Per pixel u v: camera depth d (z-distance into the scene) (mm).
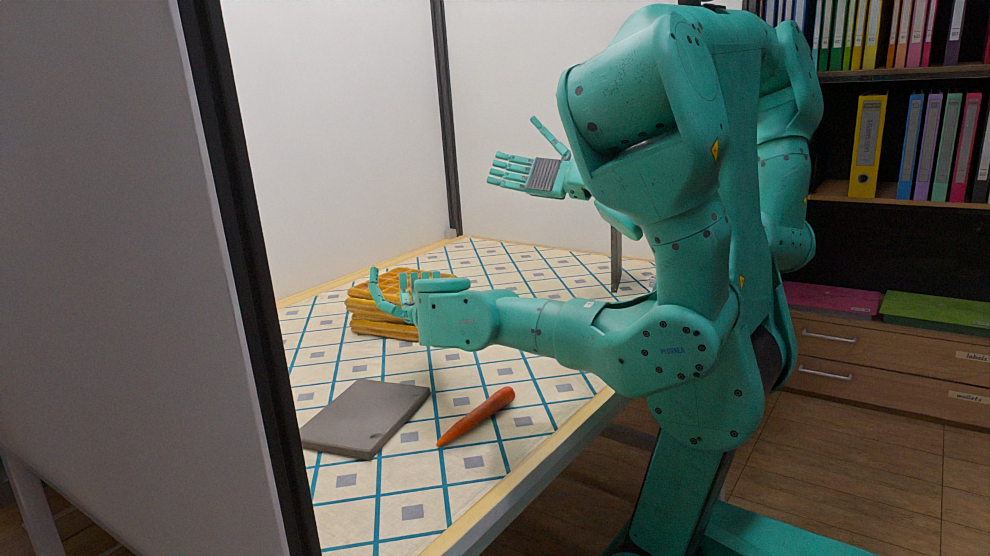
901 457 2001
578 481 1983
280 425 512
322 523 762
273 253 1515
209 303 474
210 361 500
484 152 1889
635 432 1831
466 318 846
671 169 613
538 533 1775
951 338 2041
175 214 465
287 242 1542
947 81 2107
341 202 1658
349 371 1148
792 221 956
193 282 479
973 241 2197
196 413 544
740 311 741
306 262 1595
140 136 461
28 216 644
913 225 2280
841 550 1145
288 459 523
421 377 1108
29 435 895
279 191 1505
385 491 813
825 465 1985
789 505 1822
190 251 467
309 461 887
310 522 543
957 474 1907
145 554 761
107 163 505
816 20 2002
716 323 678
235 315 458
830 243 2449
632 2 1505
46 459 878
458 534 731
